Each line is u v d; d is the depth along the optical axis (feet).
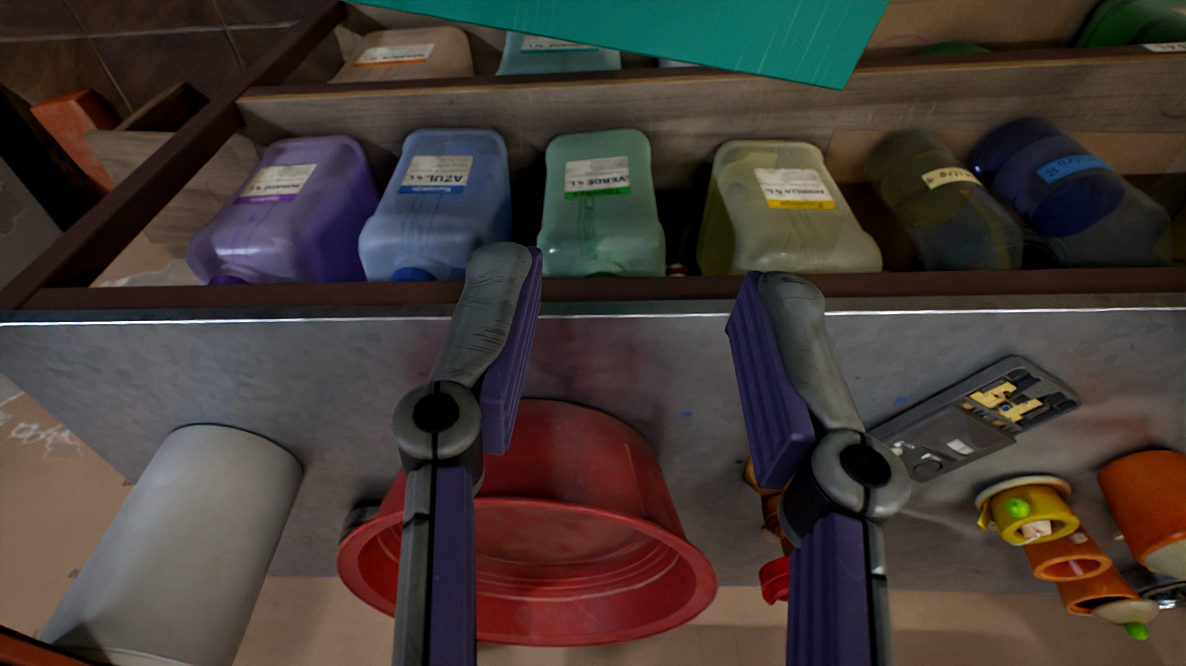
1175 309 1.093
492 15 1.013
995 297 1.141
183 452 1.467
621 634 1.611
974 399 1.279
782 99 2.062
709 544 1.912
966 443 1.297
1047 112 2.051
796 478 0.263
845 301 1.160
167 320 1.254
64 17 3.559
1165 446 1.404
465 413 0.249
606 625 1.635
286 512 1.583
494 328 0.287
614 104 2.104
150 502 1.367
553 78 2.129
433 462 0.237
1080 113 2.048
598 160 1.977
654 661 2.036
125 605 1.199
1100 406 1.307
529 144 2.234
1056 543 1.600
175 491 1.386
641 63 3.289
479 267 0.321
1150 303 1.103
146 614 1.201
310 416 1.485
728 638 2.074
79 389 1.447
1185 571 1.284
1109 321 1.122
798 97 2.054
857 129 2.129
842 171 2.249
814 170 1.971
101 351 1.334
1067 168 1.816
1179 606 1.939
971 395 1.272
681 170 2.283
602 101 2.098
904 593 2.145
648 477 1.318
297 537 2.027
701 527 1.827
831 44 1.021
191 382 1.404
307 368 1.344
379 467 1.653
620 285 1.265
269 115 2.198
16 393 3.175
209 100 3.901
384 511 1.256
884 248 2.502
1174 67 1.924
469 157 1.992
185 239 3.694
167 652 1.187
